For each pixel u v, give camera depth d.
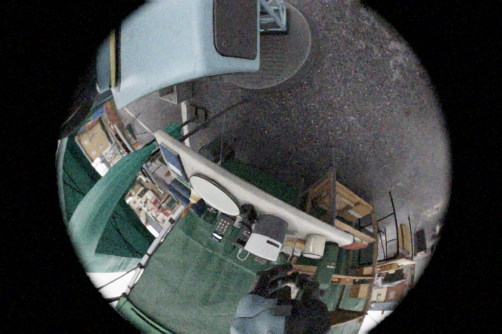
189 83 0.903
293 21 0.226
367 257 0.899
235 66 0.062
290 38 0.295
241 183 0.377
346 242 0.341
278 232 0.341
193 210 0.578
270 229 0.343
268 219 0.371
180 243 0.691
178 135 1.042
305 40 0.279
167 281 0.464
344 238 0.338
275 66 0.416
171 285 0.456
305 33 0.254
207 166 0.379
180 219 0.809
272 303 0.070
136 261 0.796
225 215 0.585
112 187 0.471
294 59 0.362
